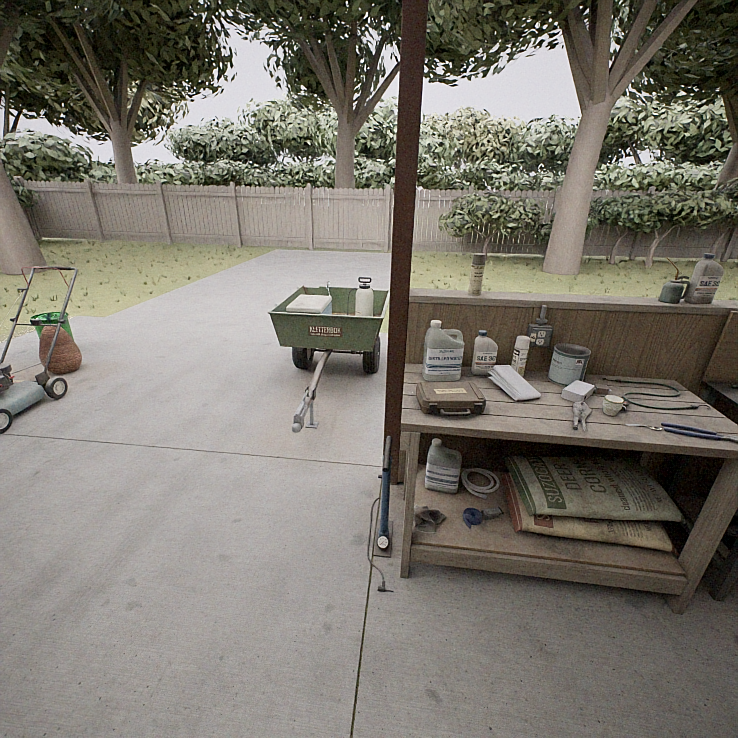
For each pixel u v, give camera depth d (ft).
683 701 4.802
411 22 5.107
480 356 6.277
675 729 4.555
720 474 5.077
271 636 5.369
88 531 6.966
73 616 5.606
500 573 6.302
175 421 10.258
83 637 5.350
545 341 6.322
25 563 6.379
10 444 9.274
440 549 5.905
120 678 4.913
